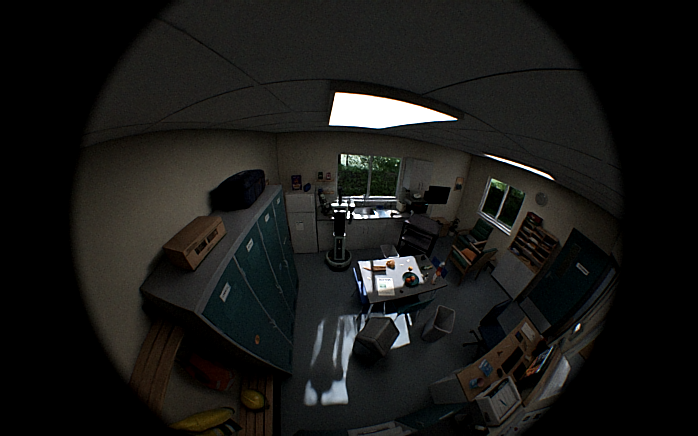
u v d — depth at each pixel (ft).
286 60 0.761
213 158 3.209
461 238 10.703
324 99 2.027
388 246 9.856
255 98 1.552
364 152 10.071
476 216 11.216
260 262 3.425
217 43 0.313
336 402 2.973
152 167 1.252
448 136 4.467
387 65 0.858
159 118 0.806
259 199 4.211
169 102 0.637
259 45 0.490
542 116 0.496
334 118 3.325
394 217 10.455
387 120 3.075
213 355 1.909
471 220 11.841
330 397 3.156
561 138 0.503
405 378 3.775
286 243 6.185
